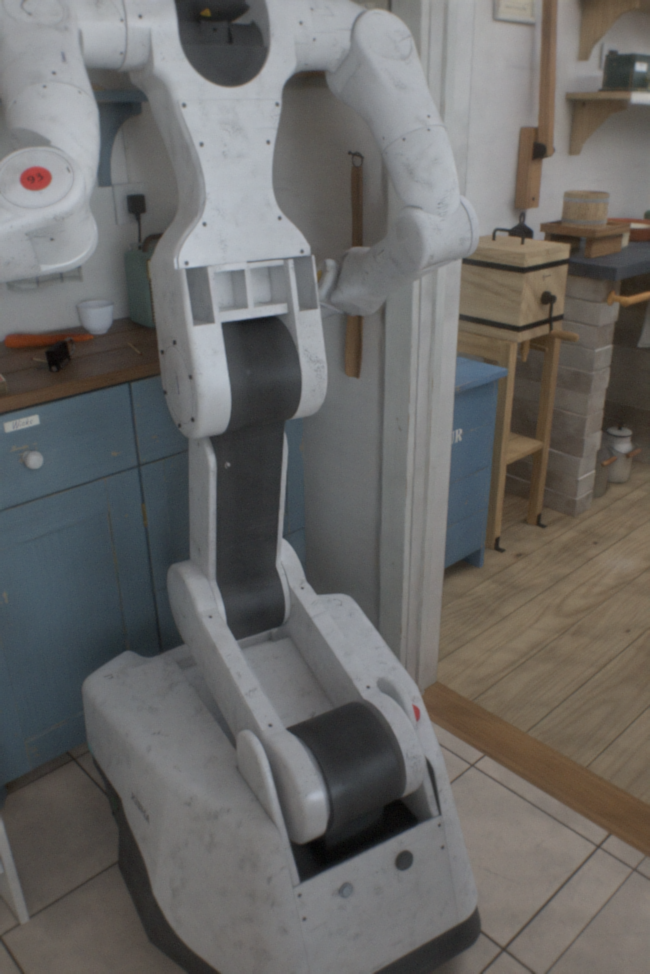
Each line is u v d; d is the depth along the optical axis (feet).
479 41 7.648
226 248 3.479
